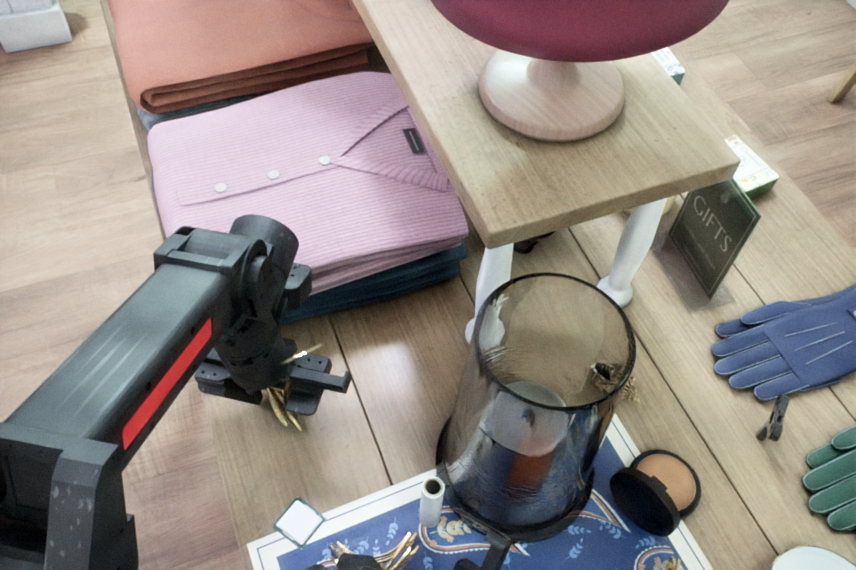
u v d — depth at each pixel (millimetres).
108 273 1862
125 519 410
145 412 452
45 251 1893
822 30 2503
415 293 908
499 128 713
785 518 768
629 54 563
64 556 379
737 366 857
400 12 807
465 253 894
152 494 1555
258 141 898
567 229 973
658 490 701
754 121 2251
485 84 724
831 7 2575
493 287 774
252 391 716
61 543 378
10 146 2088
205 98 985
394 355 859
